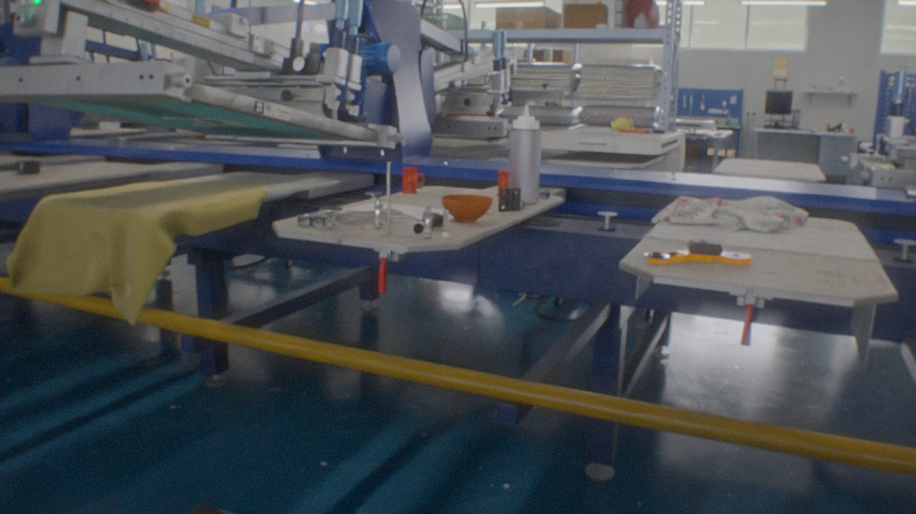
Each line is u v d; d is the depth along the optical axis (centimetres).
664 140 334.6
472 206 161.1
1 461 216.1
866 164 320.6
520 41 568.5
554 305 396.9
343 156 301.4
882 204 211.4
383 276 161.9
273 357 314.4
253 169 320.3
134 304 166.3
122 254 173.5
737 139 1171.4
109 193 200.5
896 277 169.1
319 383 287.6
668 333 322.2
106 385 278.1
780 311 182.2
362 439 241.5
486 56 389.4
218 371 280.1
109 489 204.3
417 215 172.8
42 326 345.2
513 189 181.1
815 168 337.8
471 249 216.1
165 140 484.2
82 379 282.9
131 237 169.0
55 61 161.2
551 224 211.4
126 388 276.1
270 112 186.1
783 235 157.4
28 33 157.2
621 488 213.5
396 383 289.7
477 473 221.2
